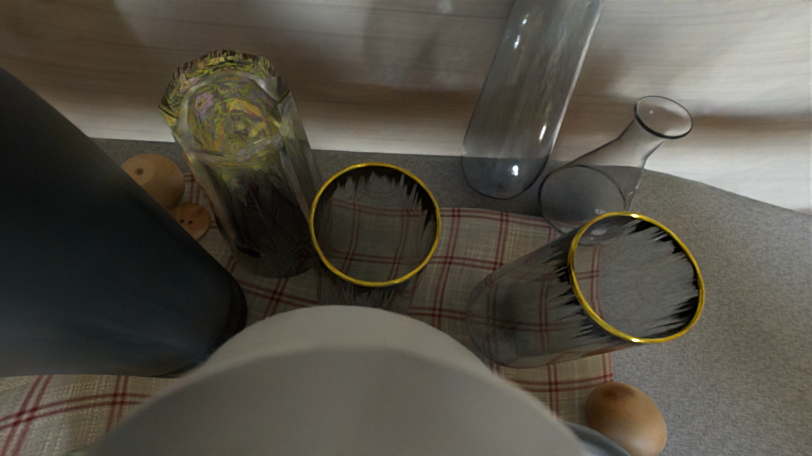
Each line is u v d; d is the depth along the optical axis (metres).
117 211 0.122
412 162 0.333
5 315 0.104
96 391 0.259
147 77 0.375
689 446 0.279
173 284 0.161
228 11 0.307
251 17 0.312
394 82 0.378
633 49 0.342
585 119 0.432
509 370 0.282
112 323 0.137
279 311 0.284
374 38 0.330
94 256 0.115
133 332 0.151
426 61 0.353
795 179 0.565
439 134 0.457
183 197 0.304
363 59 0.352
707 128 0.449
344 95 0.396
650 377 0.291
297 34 0.327
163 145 0.321
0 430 0.252
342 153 0.332
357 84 0.381
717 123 0.441
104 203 0.116
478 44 0.336
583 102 0.405
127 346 0.156
